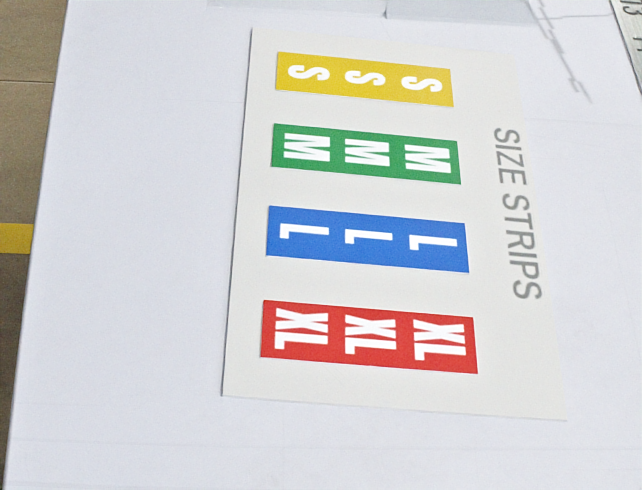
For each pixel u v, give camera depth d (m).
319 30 0.470
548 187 0.426
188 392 0.351
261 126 0.428
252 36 0.461
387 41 0.469
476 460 0.346
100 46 0.449
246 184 0.408
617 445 0.355
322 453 0.342
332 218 0.401
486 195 0.418
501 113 0.448
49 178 0.401
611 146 0.445
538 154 0.437
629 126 0.454
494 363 0.369
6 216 1.535
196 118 0.429
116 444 0.336
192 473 0.333
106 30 0.456
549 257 0.403
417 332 0.373
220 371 0.357
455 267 0.393
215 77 0.445
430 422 0.353
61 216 0.390
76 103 0.427
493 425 0.355
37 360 0.352
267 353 0.361
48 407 0.341
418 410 0.355
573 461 0.349
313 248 0.391
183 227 0.393
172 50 0.452
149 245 0.386
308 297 0.378
